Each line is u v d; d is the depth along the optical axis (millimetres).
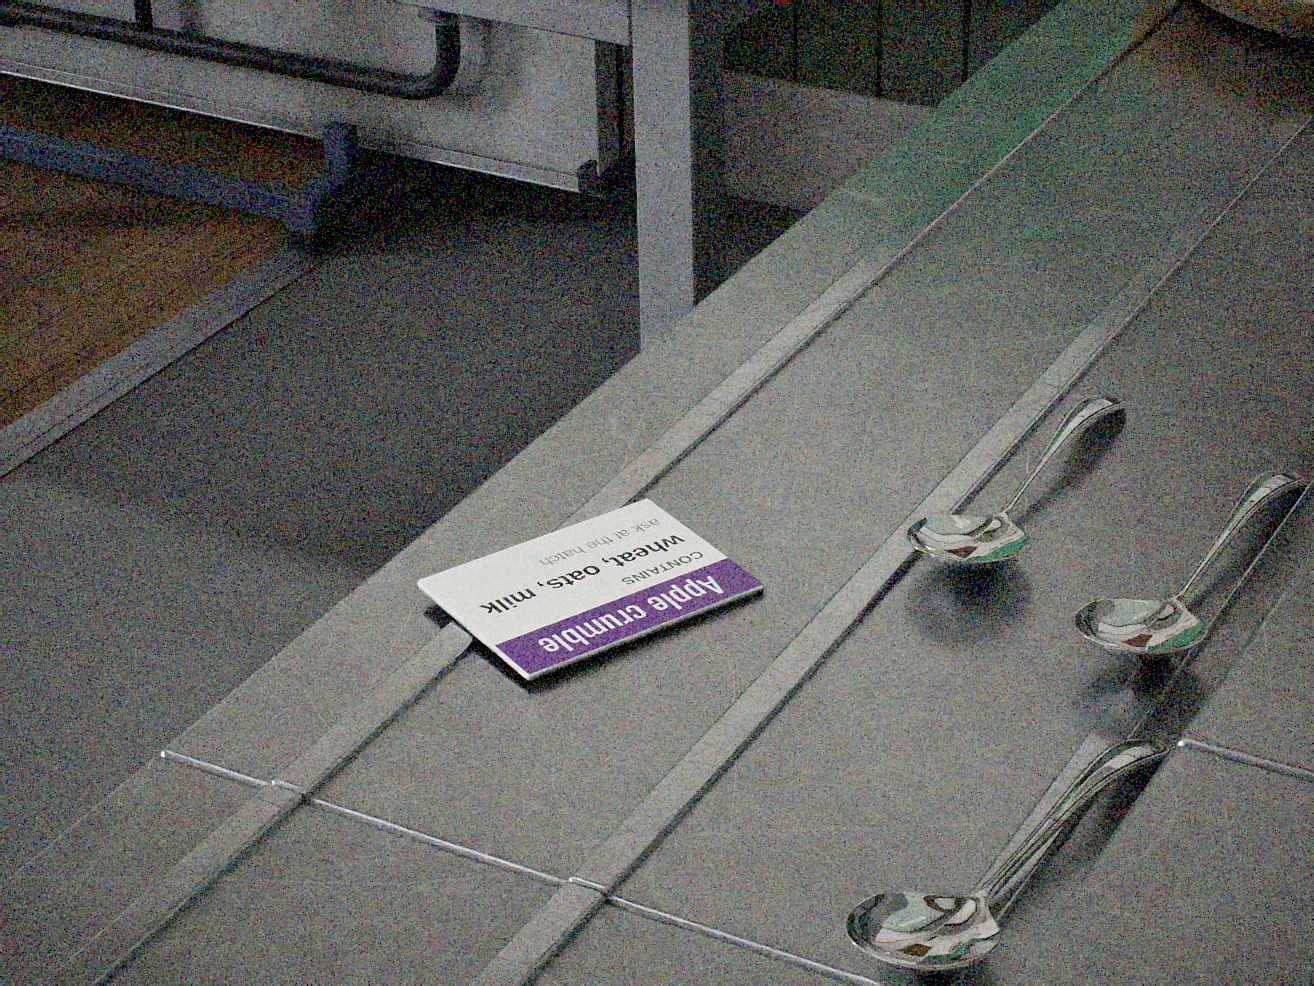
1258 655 742
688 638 954
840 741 901
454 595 967
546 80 3020
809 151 3129
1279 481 1007
